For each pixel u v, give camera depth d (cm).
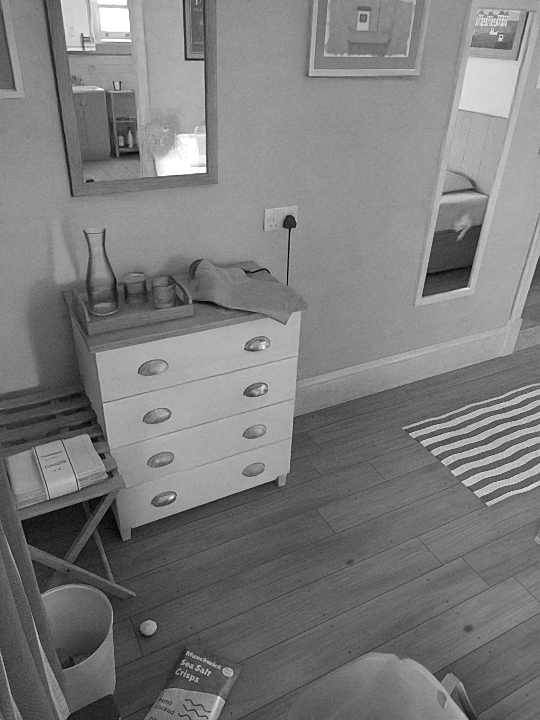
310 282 242.6
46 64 160.2
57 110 167.0
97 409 184.4
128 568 196.8
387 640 177.1
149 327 170.9
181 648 172.5
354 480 238.6
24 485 154.7
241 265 216.4
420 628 181.0
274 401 206.0
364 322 269.6
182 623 179.7
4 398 202.7
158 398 181.0
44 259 185.9
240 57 184.2
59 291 193.4
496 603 189.9
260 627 179.4
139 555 201.7
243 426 204.8
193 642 174.3
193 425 193.4
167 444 192.1
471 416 280.0
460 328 306.2
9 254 180.0
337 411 280.5
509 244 291.8
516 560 205.5
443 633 179.8
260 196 211.7
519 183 273.5
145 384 176.1
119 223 191.8
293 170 213.0
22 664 38.5
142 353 170.3
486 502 229.6
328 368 273.2
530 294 413.0
